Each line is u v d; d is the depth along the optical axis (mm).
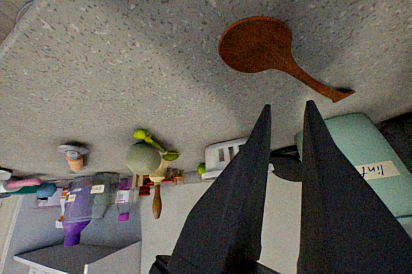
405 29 90
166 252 608
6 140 183
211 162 274
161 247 625
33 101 120
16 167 315
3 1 580
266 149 69
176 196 685
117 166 405
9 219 1292
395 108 220
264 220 516
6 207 1411
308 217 53
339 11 78
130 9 69
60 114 144
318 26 86
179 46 91
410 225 367
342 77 135
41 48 80
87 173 462
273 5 74
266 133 65
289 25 85
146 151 216
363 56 112
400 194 160
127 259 575
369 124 208
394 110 228
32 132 171
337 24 86
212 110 170
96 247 720
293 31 88
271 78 128
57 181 570
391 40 98
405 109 229
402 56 114
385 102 196
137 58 95
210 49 95
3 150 214
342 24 86
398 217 152
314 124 52
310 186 50
